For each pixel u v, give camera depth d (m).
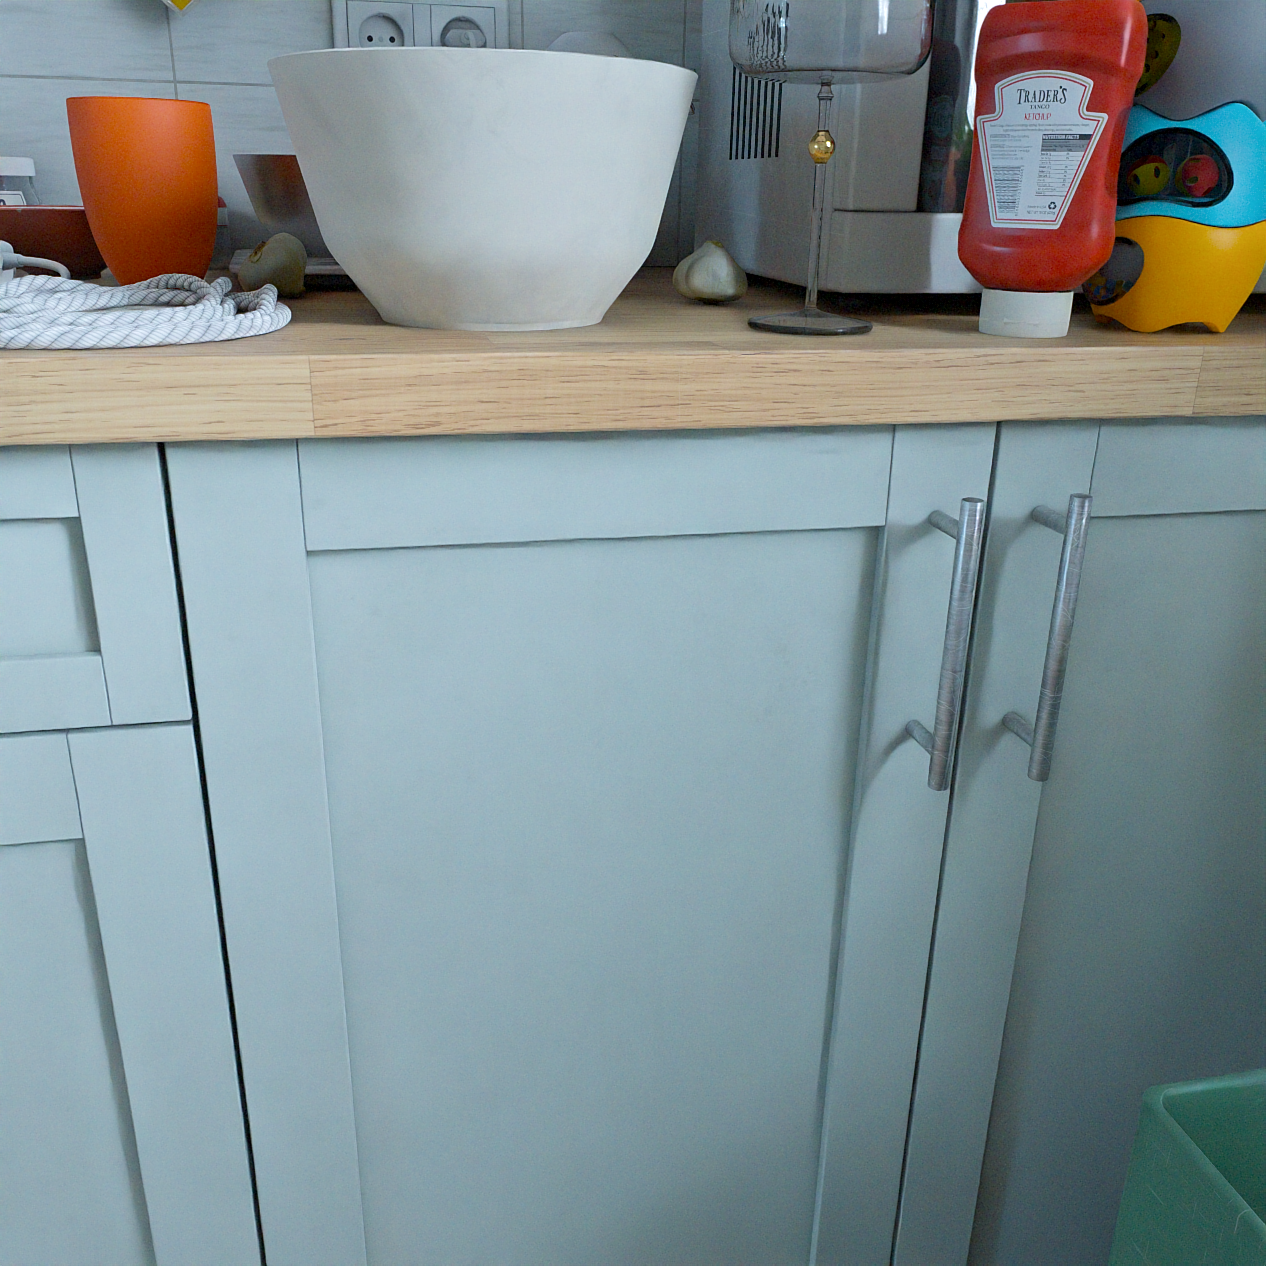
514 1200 0.772
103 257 0.791
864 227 0.714
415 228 0.583
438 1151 0.744
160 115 0.746
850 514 0.642
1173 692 0.742
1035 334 0.643
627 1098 0.762
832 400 0.590
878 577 0.662
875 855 0.726
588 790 0.676
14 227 0.839
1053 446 0.653
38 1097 0.669
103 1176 0.697
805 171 0.772
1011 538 0.668
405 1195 0.751
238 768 0.617
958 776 0.719
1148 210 0.647
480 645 0.630
